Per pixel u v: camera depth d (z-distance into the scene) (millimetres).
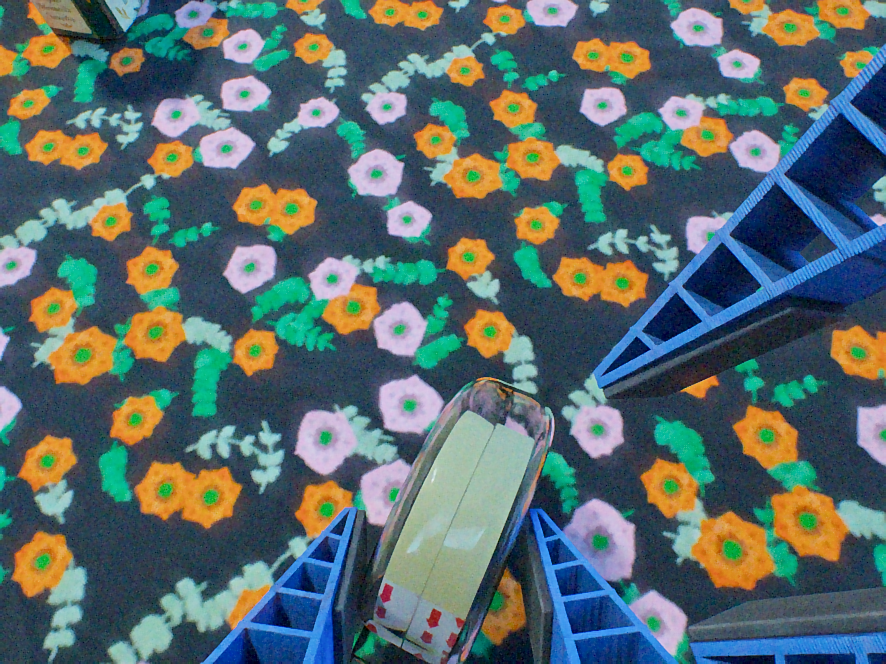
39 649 173
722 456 189
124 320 214
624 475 187
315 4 276
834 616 69
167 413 200
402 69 258
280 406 200
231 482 190
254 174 239
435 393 200
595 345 205
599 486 186
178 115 252
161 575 180
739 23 262
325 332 210
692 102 246
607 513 183
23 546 185
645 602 173
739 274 88
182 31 272
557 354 204
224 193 235
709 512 182
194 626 174
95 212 234
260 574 179
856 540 178
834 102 68
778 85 248
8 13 279
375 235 225
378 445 193
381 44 265
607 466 188
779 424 192
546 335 207
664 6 268
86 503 189
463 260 220
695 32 261
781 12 264
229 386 203
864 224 78
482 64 258
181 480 191
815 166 74
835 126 70
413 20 270
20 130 251
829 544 178
